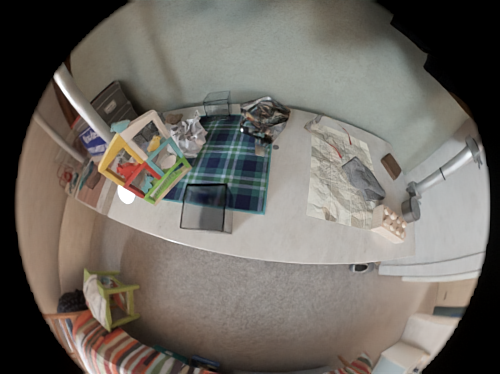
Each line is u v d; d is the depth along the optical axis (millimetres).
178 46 191
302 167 321
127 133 135
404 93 157
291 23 124
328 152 338
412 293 525
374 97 261
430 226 305
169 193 303
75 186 357
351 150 344
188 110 425
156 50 175
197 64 282
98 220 863
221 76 341
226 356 534
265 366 495
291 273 744
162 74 289
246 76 340
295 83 339
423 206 378
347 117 405
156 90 358
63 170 341
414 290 529
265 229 274
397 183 308
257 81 357
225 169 319
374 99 269
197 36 170
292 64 270
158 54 195
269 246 263
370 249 248
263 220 280
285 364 494
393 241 240
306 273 739
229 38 194
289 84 348
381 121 338
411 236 243
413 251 225
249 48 232
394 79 141
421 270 293
